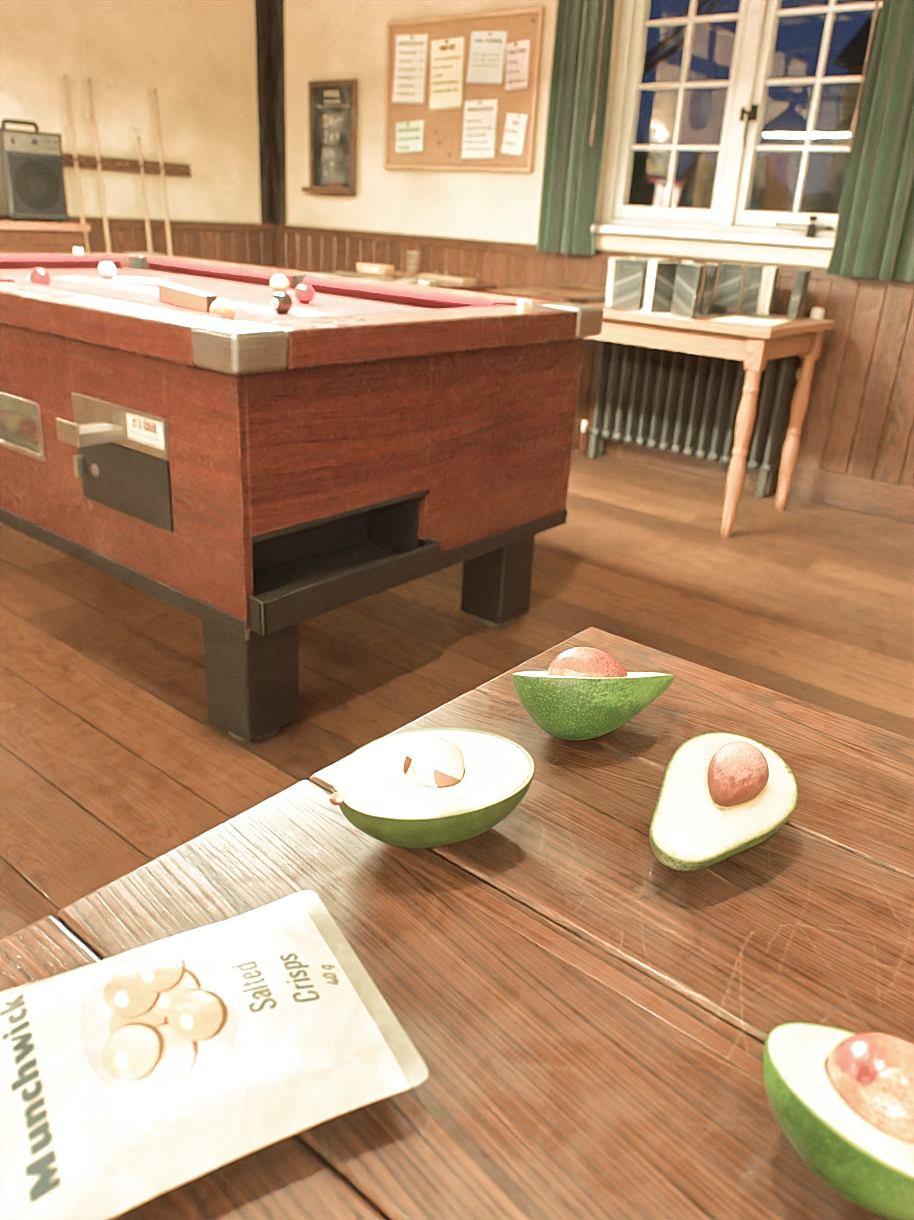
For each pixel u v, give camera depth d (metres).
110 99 4.571
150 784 1.776
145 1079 0.323
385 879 0.477
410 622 2.541
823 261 3.639
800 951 0.445
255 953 0.382
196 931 0.396
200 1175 0.327
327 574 1.921
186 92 4.863
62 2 4.279
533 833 0.519
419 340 1.804
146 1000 0.353
